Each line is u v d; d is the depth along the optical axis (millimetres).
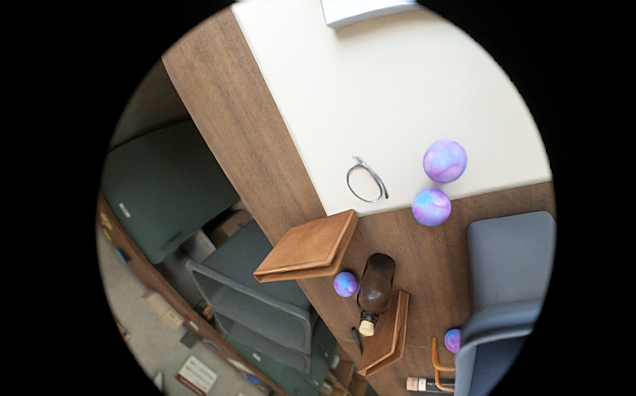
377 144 197
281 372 1479
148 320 1166
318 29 158
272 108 215
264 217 319
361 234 266
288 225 308
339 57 166
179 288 1376
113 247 1066
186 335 1273
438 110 161
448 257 236
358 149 206
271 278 232
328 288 361
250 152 259
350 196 240
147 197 959
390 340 242
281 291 641
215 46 194
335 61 169
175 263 1385
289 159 243
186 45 202
